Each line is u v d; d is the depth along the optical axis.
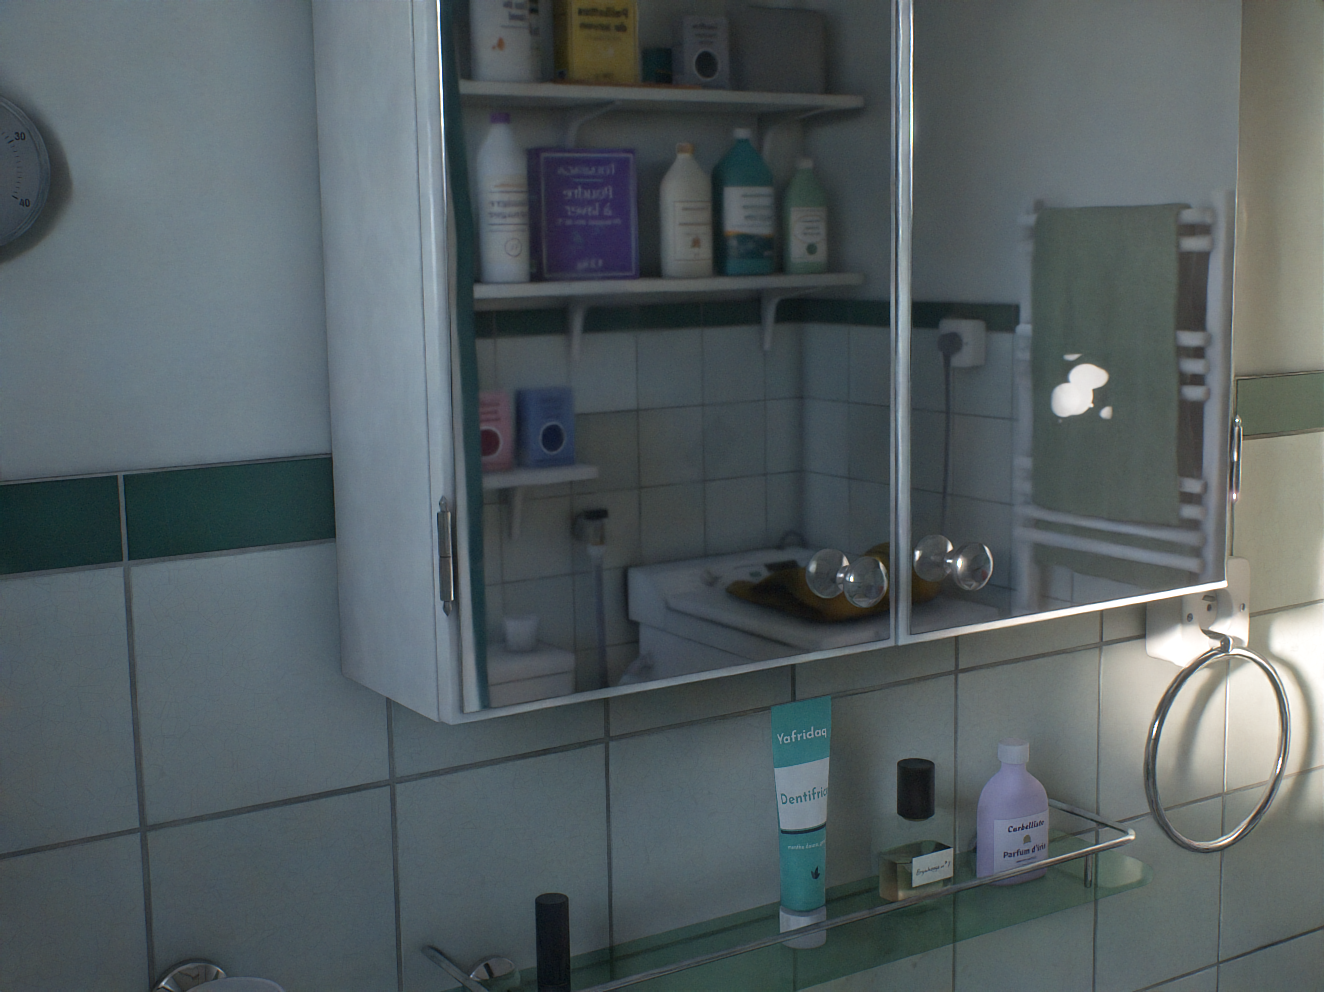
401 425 0.923
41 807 0.943
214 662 0.985
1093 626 1.367
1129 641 1.391
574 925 1.136
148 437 0.959
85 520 0.938
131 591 0.956
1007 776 1.230
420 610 0.924
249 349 0.984
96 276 0.934
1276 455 1.463
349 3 0.928
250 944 1.016
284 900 1.025
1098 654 1.374
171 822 0.984
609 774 1.139
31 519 0.923
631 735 1.145
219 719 0.991
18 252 0.911
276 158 0.980
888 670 1.258
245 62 0.965
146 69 0.936
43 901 0.949
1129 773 1.409
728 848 1.197
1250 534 1.456
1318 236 1.473
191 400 0.969
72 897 0.957
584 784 1.128
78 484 0.934
